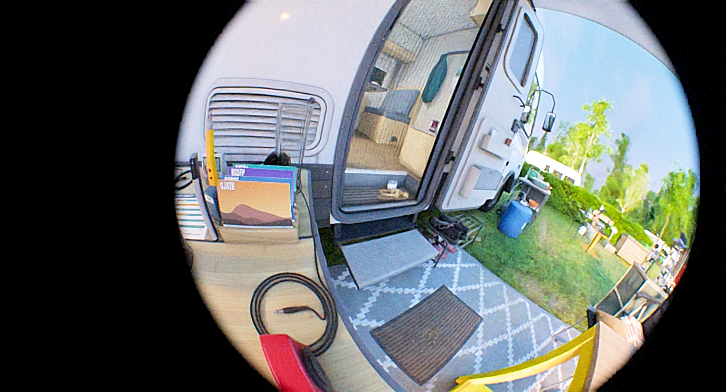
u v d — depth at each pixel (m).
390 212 0.811
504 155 1.037
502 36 0.628
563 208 4.407
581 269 1.441
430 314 0.657
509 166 1.985
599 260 1.855
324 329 0.083
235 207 0.085
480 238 1.538
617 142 15.371
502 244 1.651
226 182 0.071
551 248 1.898
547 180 4.899
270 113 0.240
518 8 0.518
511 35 0.627
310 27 0.185
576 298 0.885
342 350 0.071
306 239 0.182
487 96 0.776
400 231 1.303
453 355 0.432
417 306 0.688
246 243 0.094
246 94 0.149
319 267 0.154
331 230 0.712
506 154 1.050
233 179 0.087
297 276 0.122
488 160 1.038
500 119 0.943
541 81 1.596
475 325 0.635
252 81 0.143
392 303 0.657
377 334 0.450
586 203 3.805
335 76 0.342
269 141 0.271
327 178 0.473
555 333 0.531
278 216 0.144
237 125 0.160
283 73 0.216
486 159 1.017
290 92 0.259
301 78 0.268
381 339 0.431
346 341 0.084
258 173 0.136
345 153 0.538
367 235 0.787
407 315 0.611
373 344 0.393
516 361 0.375
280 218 0.147
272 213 0.136
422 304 0.709
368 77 0.450
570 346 0.108
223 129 0.118
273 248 0.128
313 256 0.164
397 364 0.329
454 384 0.262
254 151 0.237
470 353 0.451
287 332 0.050
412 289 0.796
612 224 2.972
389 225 0.951
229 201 0.076
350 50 0.322
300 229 0.191
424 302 0.726
